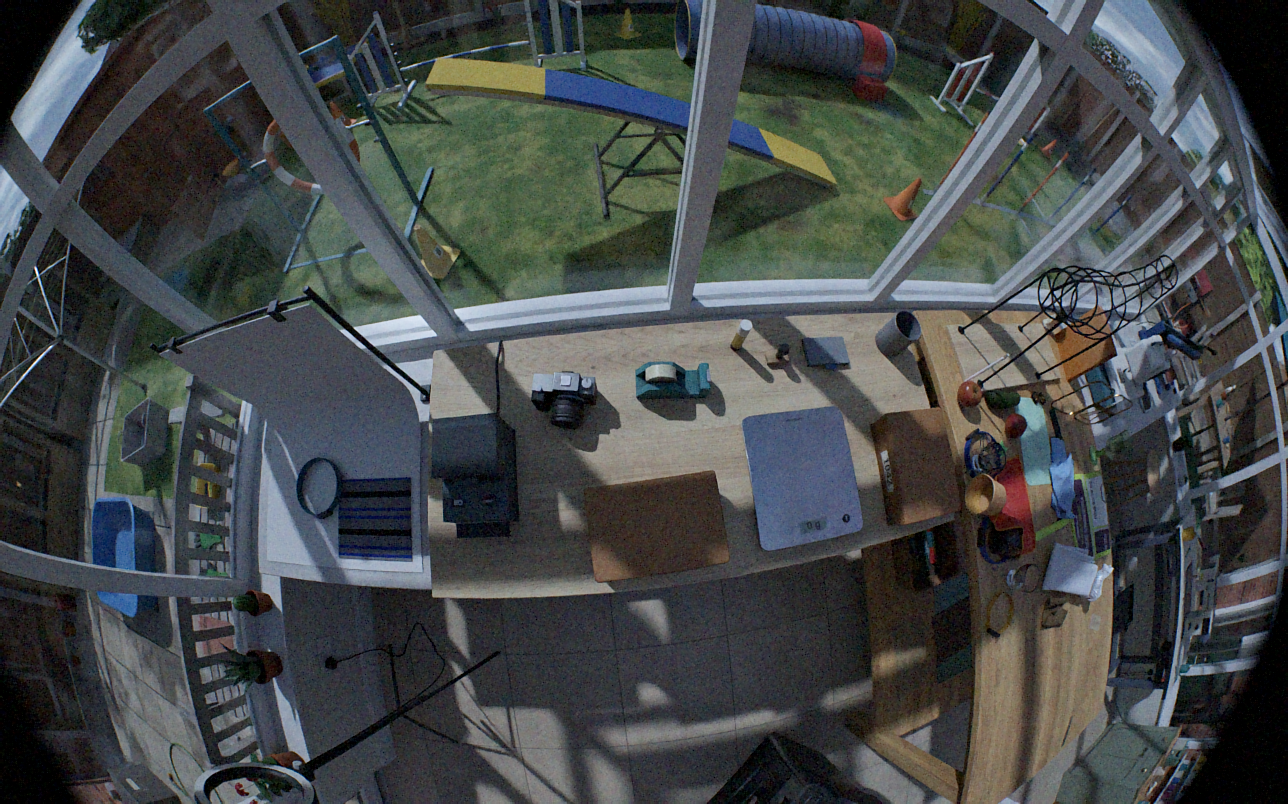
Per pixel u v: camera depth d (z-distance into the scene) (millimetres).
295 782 430
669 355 911
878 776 1173
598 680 1416
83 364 1678
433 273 2041
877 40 2325
